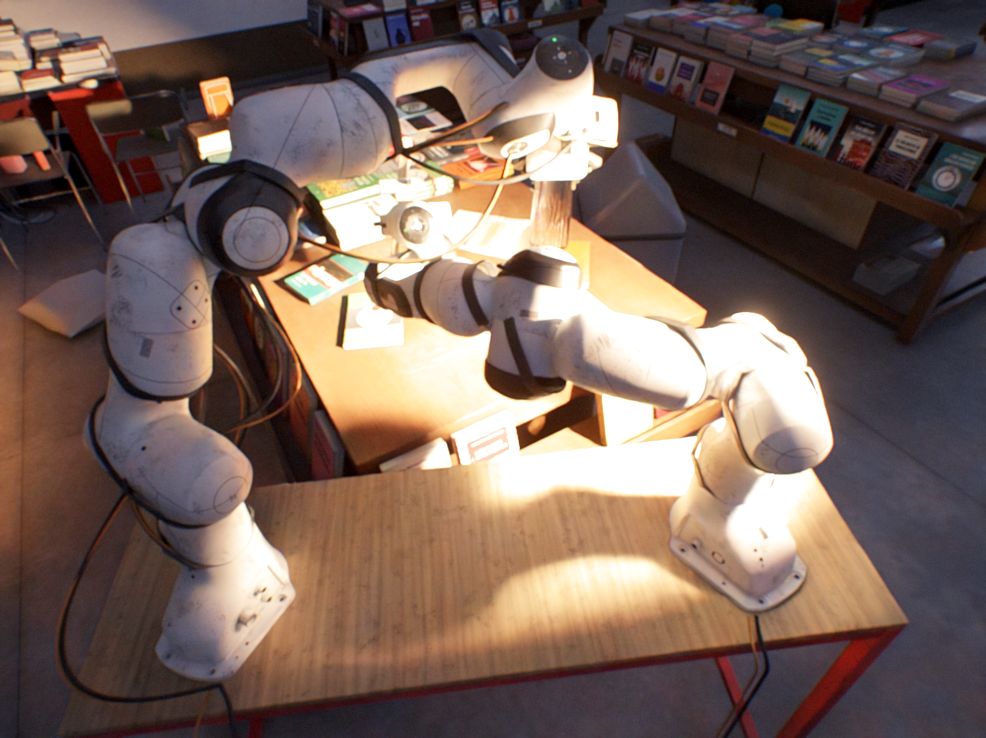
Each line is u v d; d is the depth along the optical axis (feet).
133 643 3.141
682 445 3.927
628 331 2.473
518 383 2.704
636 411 4.919
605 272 5.480
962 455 7.328
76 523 7.213
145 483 2.424
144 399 2.343
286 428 5.298
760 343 2.701
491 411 4.349
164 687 2.972
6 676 5.936
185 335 2.303
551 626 3.099
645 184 7.094
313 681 2.957
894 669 5.594
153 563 3.478
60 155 11.788
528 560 3.377
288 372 5.120
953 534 6.566
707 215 11.280
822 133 8.480
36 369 9.349
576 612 3.146
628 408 4.863
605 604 3.170
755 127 9.611
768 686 5.535
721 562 3.203
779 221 10.744
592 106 3.035
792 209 10.716
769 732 5.265
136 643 3.140
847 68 8.563
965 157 7.182
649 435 4.843
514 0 14.520
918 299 8.417
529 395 2.732
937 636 5.793
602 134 3.024
